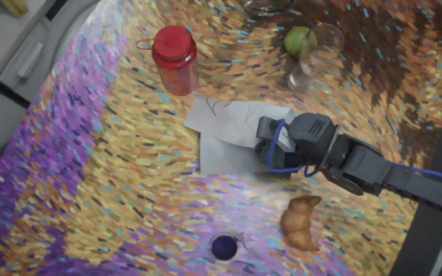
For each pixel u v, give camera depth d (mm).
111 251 718
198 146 770
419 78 817
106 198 742
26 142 765
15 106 1006
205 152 726
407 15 861
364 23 847
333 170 529
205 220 736
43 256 710
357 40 835
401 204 746
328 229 734
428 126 789
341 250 724
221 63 812
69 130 773
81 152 763
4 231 718
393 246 725
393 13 859
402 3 869
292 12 847
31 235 719
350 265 716
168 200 744
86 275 704
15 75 901
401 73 818
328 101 797
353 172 507
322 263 718
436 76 821
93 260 712
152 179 753
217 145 725
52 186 745
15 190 740
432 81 817
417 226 736
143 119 781
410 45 838
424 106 800
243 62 814
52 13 932
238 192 750
